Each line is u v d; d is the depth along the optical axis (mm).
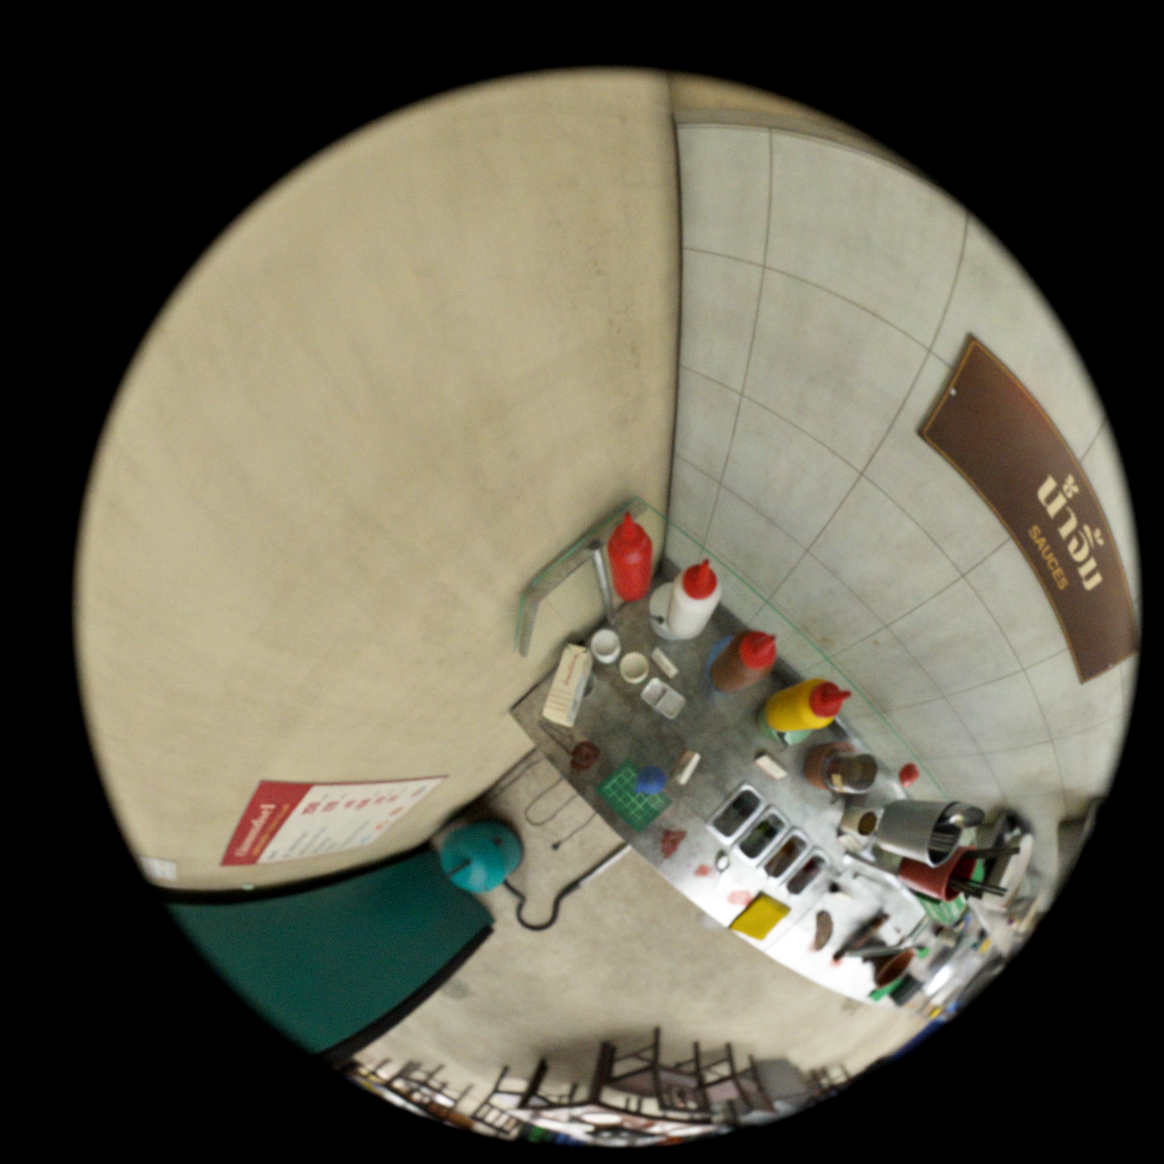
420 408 244
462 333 215
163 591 97
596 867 1420
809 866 698
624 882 1374
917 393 189
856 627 515
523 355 276
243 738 248
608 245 213
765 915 622
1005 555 183
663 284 295
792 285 206
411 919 861
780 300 233
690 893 695
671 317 352
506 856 1244
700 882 706
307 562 245
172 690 123
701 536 759
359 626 353
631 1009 971
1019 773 208
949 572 280
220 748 209
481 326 221
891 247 82
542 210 145
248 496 155
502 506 418
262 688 257
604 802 827
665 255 255
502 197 115
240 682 223
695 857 739
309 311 101
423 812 1049
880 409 244
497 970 1132
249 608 205
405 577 370
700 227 204
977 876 171
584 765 871
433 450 287
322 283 90
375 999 324
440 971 687
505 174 92
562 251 197
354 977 358
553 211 151
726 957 1093
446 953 809
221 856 210
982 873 168
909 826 275
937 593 315
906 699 482
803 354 272
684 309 336
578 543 622
